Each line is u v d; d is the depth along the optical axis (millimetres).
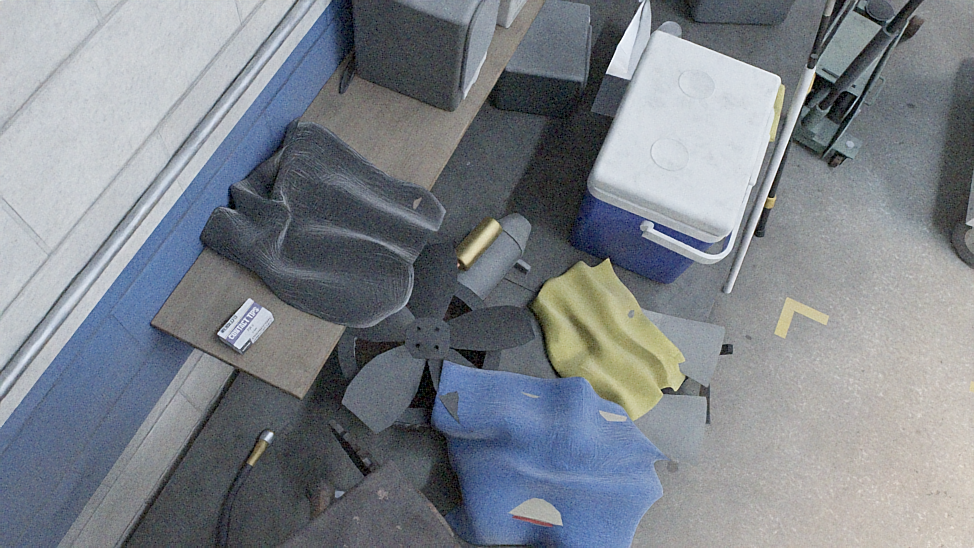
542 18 1974
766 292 2842
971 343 2841
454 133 1444
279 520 1597
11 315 913
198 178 1179
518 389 1599
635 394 1726
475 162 1985
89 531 1406
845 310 2844
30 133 805
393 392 1573
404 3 1245
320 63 1403
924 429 2689
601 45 2177
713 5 2167
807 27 2279
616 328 1768
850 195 3049
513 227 1807
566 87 1940
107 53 858
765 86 1724
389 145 1420
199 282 1280
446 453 1684
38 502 1181
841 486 2581
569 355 1781
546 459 1506
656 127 1651
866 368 2760
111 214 1009
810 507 2542
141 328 1232
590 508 1492
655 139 1639
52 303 978
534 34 1951
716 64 1736
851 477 2596
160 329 1251
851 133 3172
